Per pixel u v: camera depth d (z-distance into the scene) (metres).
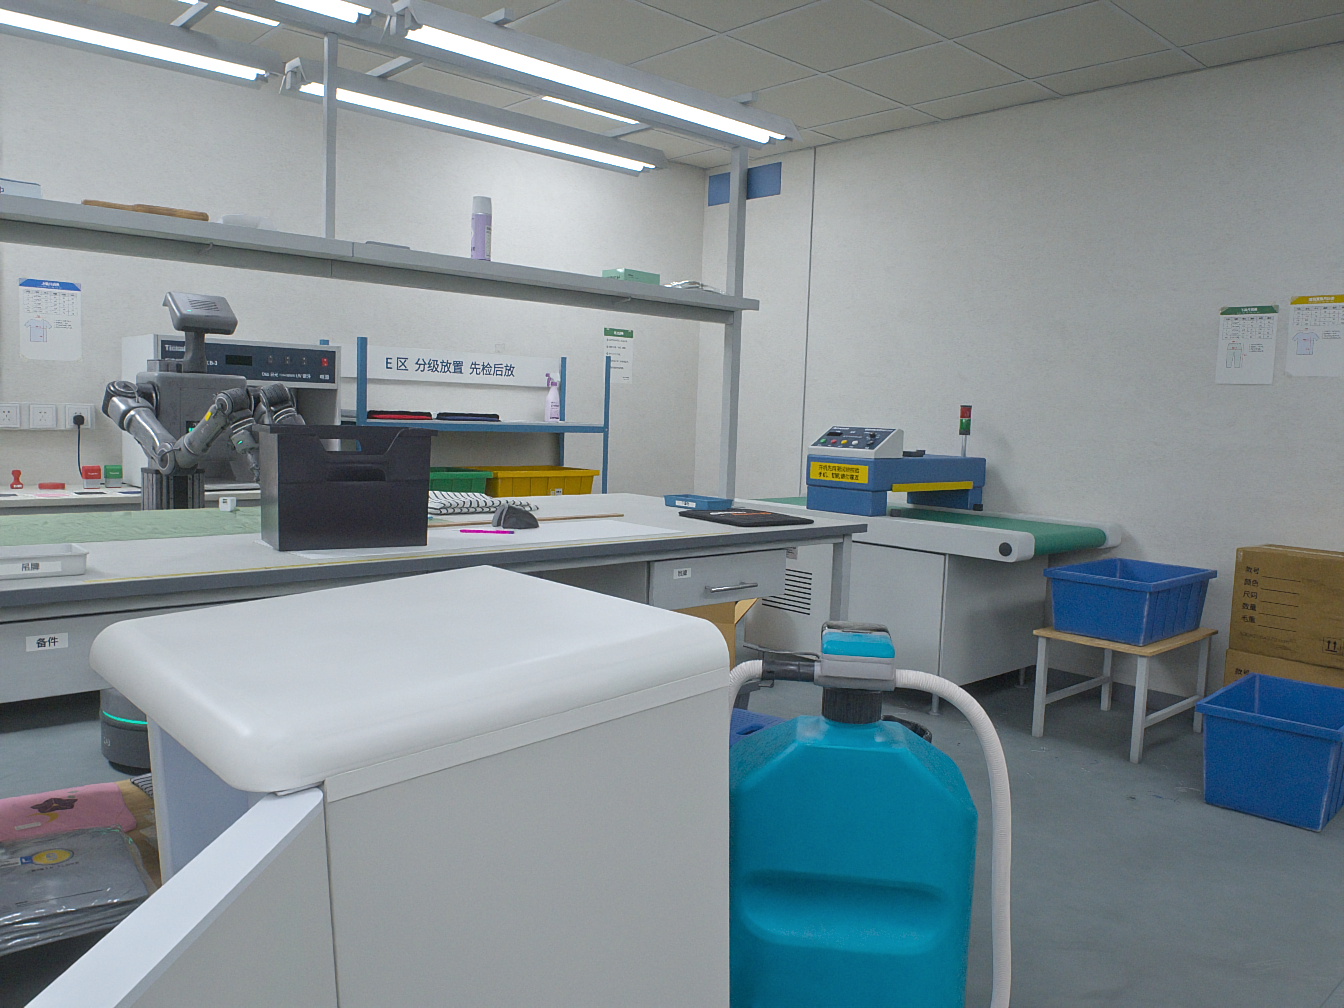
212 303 3.181
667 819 1.140
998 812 1.554
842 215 5.345
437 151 4.885
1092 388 4.406
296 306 4.496
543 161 5.294
